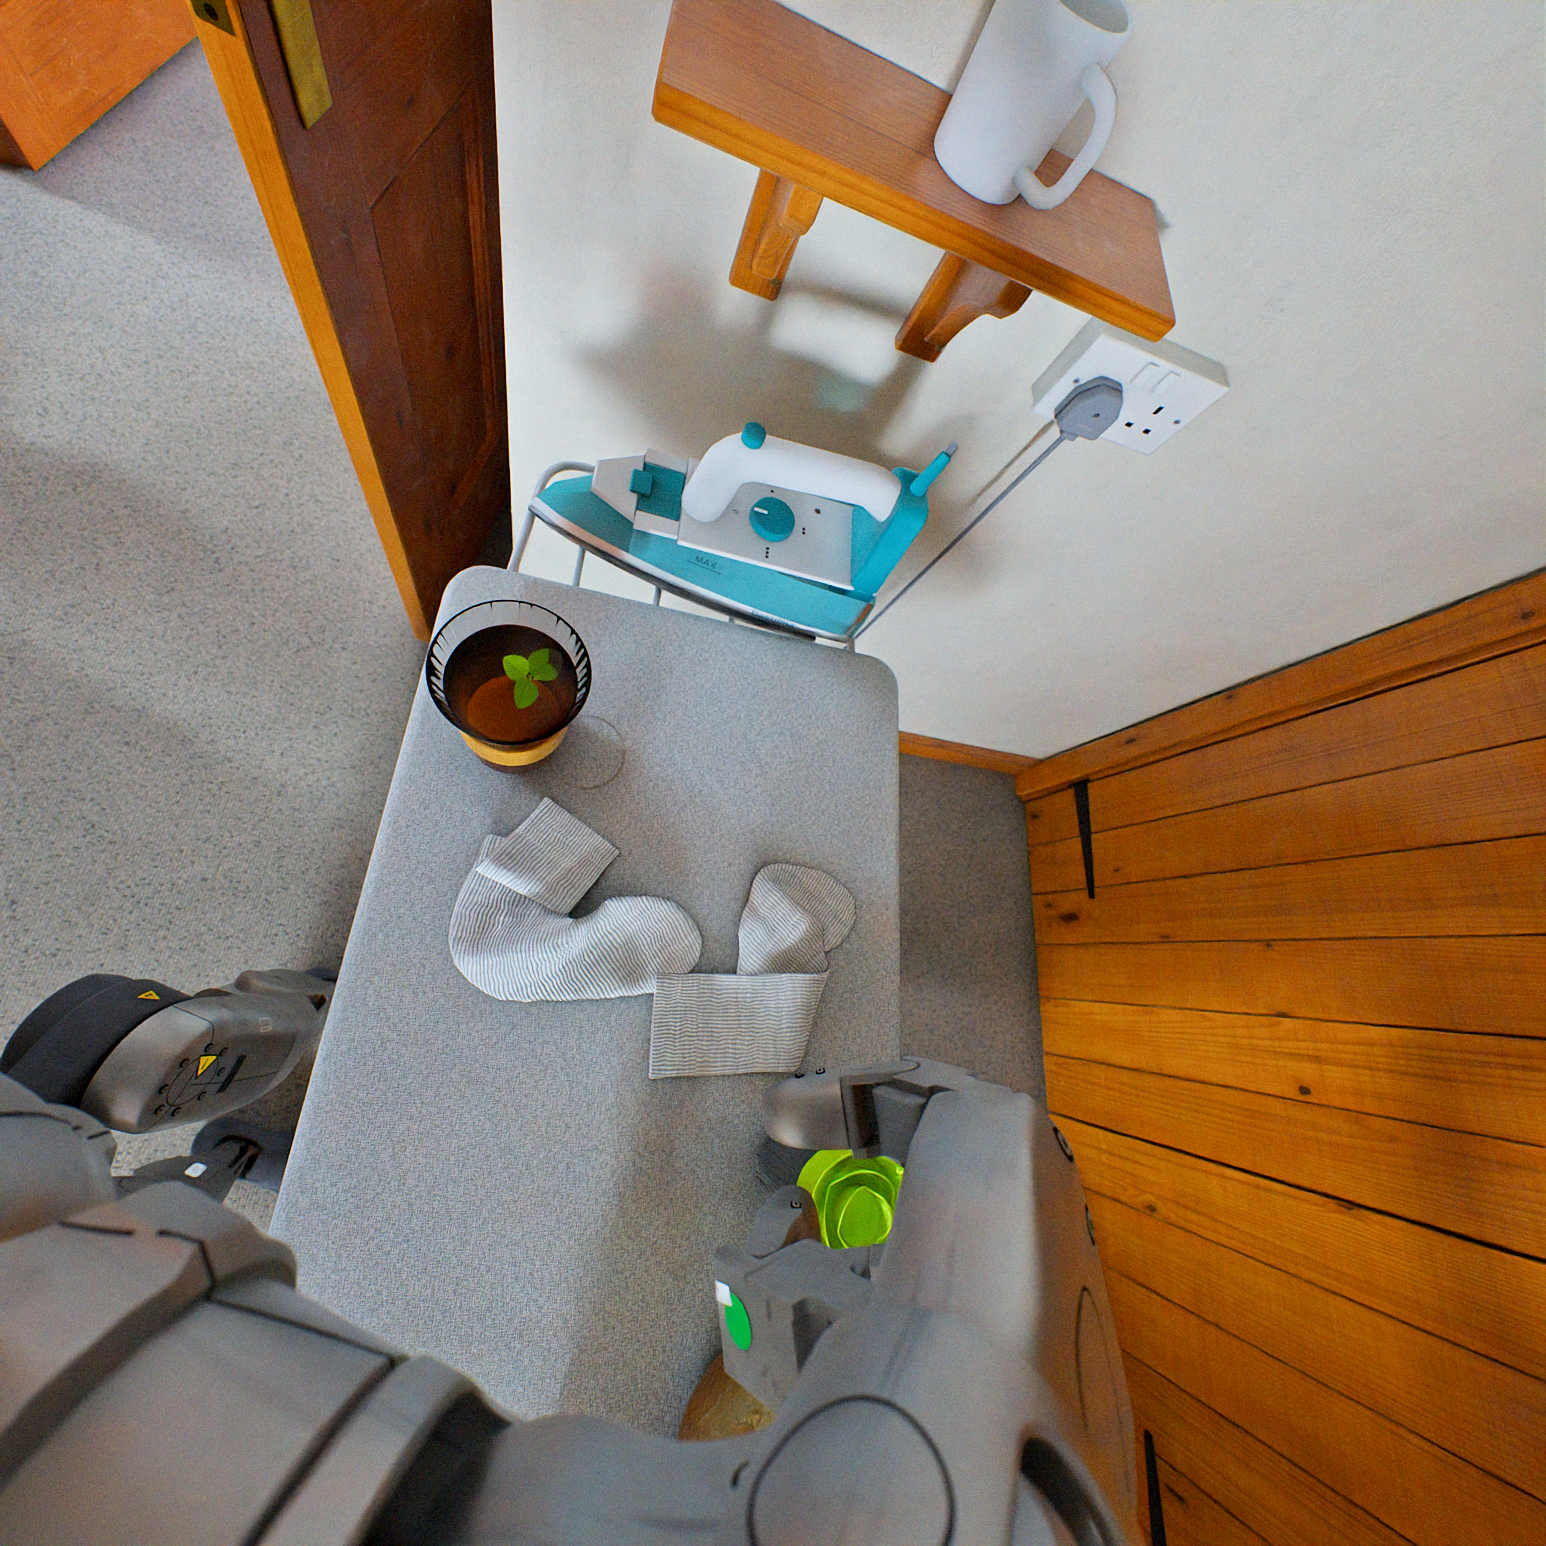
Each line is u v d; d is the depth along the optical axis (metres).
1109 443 0.686
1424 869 0.882
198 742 1.134
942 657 1.158
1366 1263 0.869
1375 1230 0.866
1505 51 0.390
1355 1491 0.841
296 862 1.127
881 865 0.506
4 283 1.262
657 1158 0.396
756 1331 0.157
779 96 0.363
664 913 0.437
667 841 0.458
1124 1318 1.174
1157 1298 1.124
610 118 0.454
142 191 1.411
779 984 0.440
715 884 0.459
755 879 0.464
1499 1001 0.793
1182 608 0.960
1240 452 0.684
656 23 0.406
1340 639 1.007
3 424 1.188
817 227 0.510
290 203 0.539
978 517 0.741
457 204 0.820
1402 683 0.942
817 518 0.528
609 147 0.470
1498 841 0.819
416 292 0.798
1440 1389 0.784
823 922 0.472
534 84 0.439
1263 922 1.066
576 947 0.409
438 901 0.401
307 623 1.251
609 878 0.437
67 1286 0.085
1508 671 0.837
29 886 1.005
